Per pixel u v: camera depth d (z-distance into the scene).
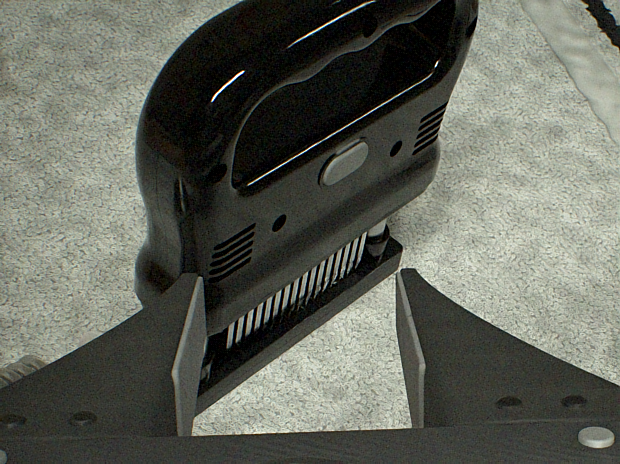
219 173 0.324
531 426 0.207
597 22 0.595
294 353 0.428
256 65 0.313
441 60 0.388
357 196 0.391
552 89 0.554
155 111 0.316
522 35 0.576
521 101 0.544
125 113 0.487
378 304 0.451
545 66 0.564
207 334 0.367
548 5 0.596
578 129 0.540
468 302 0.461
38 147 0.466
